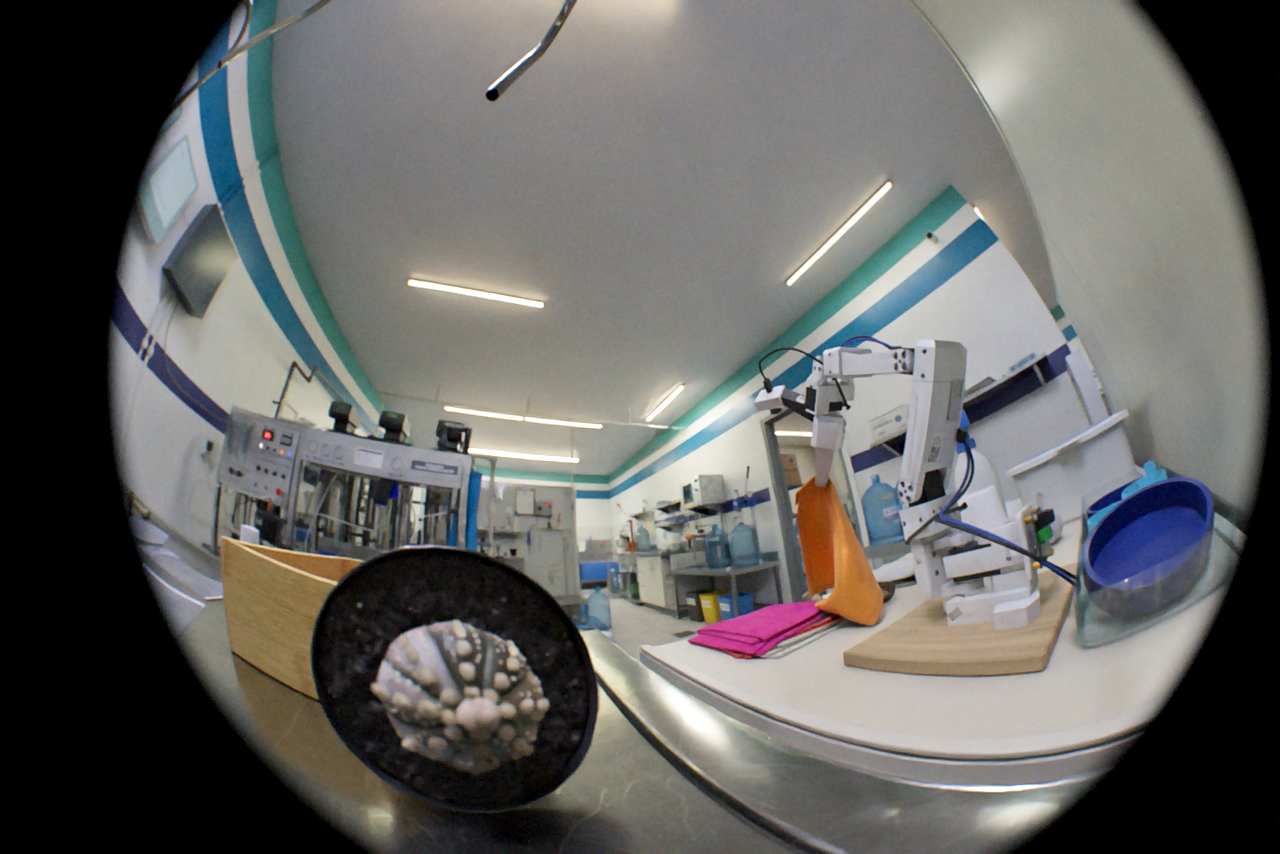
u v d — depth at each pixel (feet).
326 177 3.744
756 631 0.976
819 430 1.258
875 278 8.233
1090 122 0.219
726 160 5.816
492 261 7.155
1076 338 10.166
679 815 0.170
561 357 11.211
